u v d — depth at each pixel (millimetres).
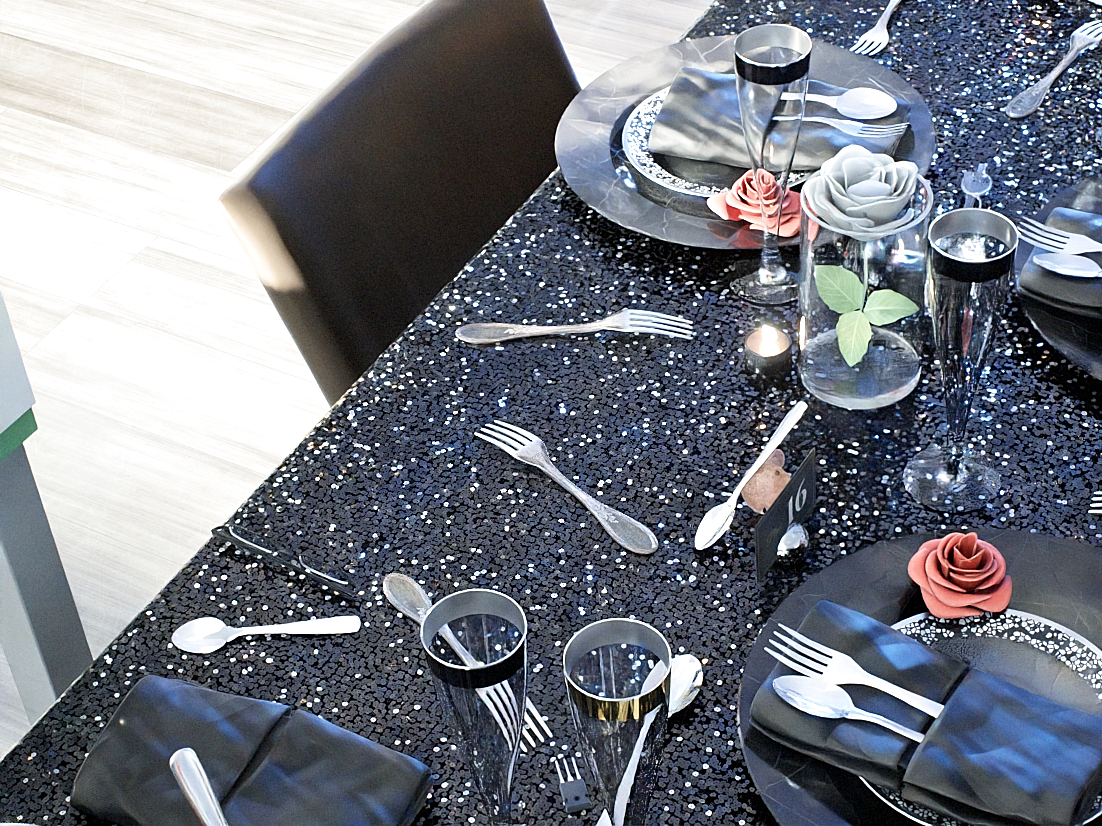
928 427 1522
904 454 1502
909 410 1539
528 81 2004
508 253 1718
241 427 2714
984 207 1722
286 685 1377
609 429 1546
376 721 1348
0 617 1646
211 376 2797
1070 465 1482
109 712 1370
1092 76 1856
